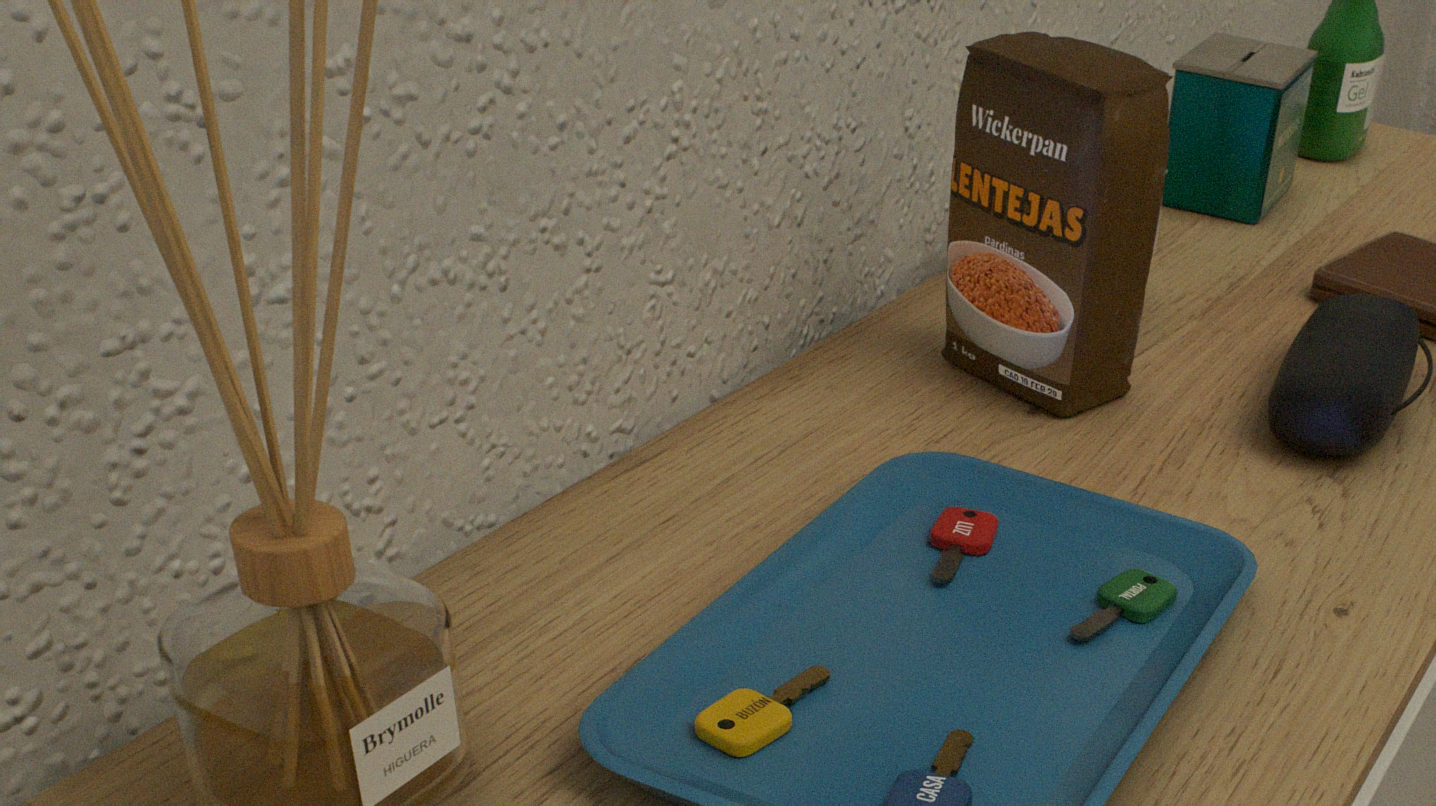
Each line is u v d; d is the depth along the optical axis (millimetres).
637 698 548
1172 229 1028
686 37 675
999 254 762
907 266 914
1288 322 917
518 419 659
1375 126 1274
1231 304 931
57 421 475
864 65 805
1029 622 621
